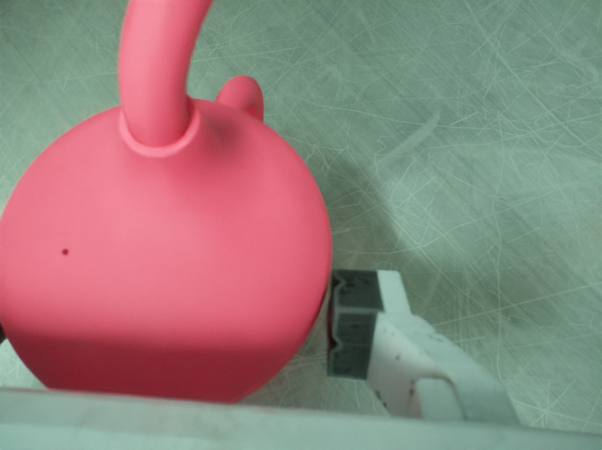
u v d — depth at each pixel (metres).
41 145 0.187
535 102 0.202
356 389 0.163
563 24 0.215
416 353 0.076
